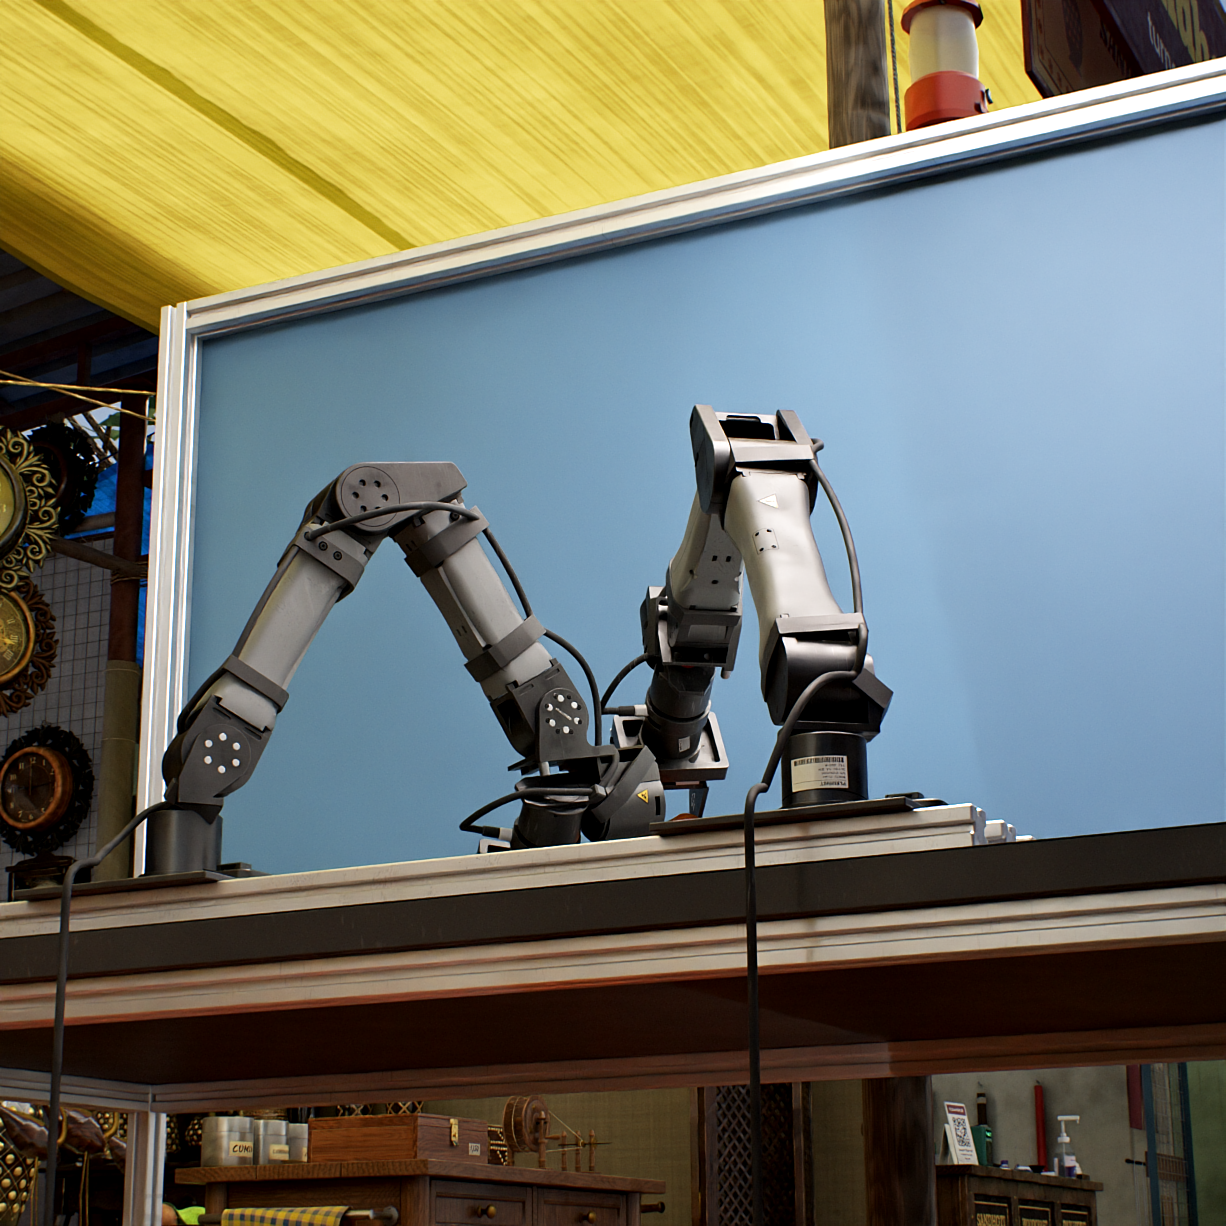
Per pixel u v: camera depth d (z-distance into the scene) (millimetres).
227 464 2966
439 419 2832
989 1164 6307
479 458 2792
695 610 2095
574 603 2684
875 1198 2511
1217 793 2297
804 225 2664
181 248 5698
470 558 2079
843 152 2617
